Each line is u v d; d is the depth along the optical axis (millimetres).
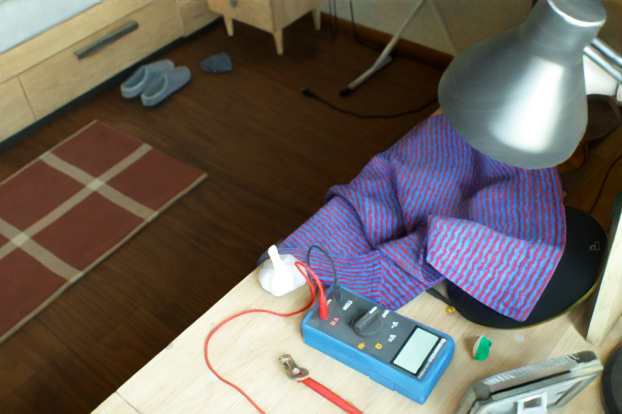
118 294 2152
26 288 2196
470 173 1078
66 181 2562
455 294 906
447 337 824
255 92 2881
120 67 2973
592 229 845
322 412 812
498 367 835
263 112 2775
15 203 2498
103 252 2274
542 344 852
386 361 806
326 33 3174
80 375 1948
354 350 823
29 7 2595
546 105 582
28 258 2291
